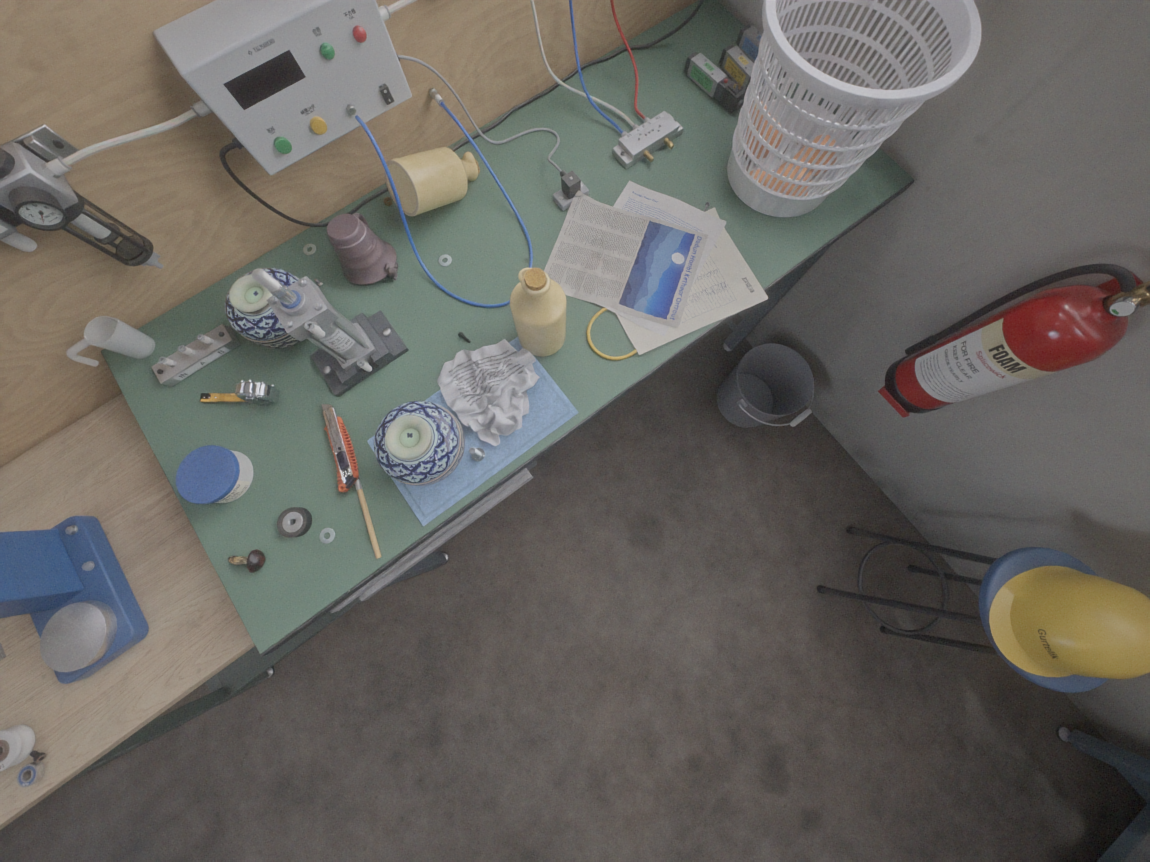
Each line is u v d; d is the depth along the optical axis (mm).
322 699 1380
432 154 720
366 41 563
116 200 601
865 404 1344
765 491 1531
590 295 766
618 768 1336
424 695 1383
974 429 1080
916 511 1448
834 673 1397
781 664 1403
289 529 664
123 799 1317
